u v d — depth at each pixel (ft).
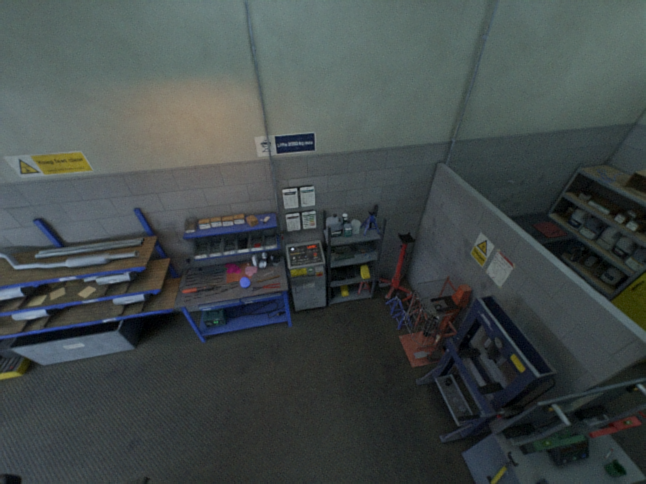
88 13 6.141
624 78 9.683
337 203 10.844
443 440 9.274
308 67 7.605
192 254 11.080
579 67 9.105
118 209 9.274
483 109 9.418
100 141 7.834
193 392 10.680
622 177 11.306
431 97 8.803
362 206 11.184
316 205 10.714
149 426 9.855
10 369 11.098
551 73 9.053
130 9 6.220
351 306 13.554
